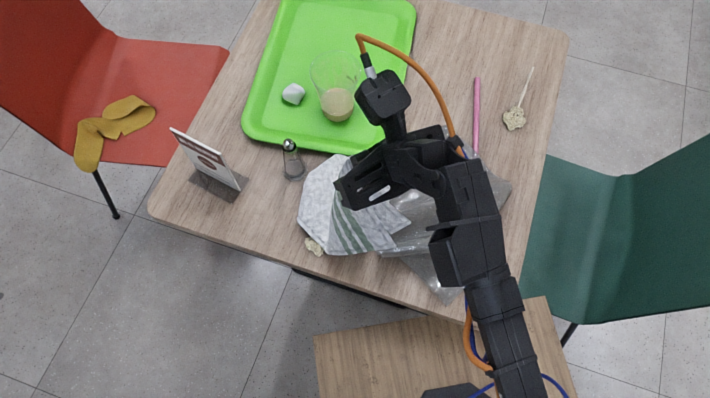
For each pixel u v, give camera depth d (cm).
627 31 203.6
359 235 75.0
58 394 146.8
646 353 151.8
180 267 162.7
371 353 92.2
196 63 140.4
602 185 124.7
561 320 155.8
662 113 187.3
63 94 128.4
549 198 123.9
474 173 47.0
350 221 74.0
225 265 163.0
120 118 132.7
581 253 118.3
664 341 153.2
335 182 55.1
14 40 114.1
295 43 106.6
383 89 51.0
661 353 151.8
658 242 103.8
